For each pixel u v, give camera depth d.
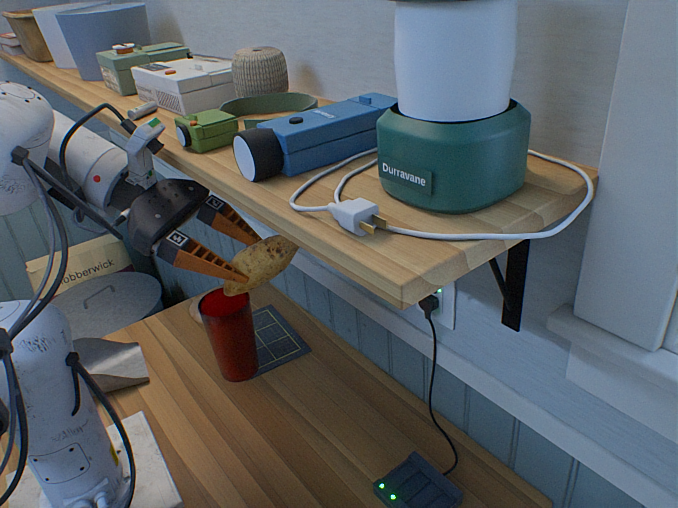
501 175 0.396
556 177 0.447
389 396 0.854
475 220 0.392
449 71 0.360
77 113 1.776
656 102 0.386
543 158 0.481
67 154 0.584
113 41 0.962
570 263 0.519
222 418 0.842
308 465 0.752
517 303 0.591
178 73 0.734
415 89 0.380
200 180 0.551
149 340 1.032
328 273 0.924
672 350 0.467
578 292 0.504
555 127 0.477
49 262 0.432
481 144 0.371
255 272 0.603
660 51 0.371
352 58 0.668
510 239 0.367
